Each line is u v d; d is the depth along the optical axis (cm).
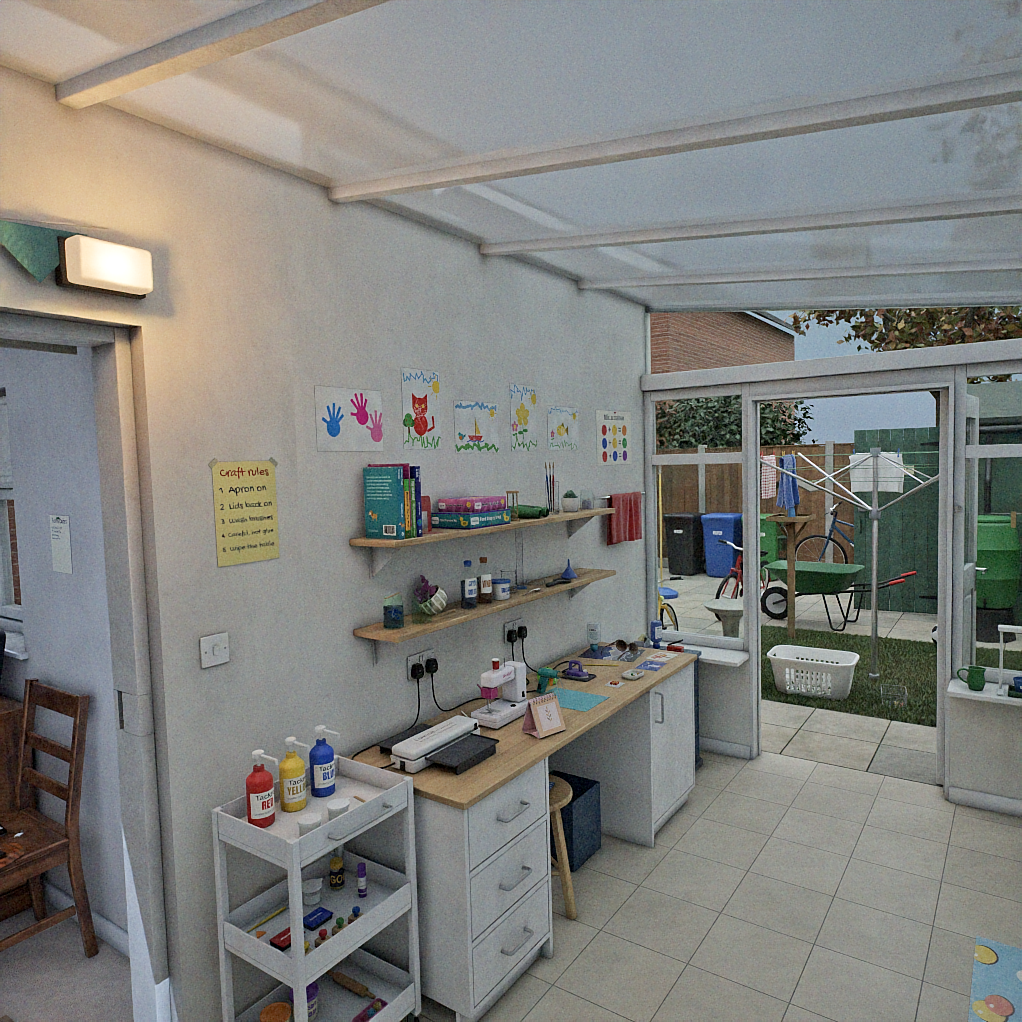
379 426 258.8
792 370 385.1
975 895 282.3
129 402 192.7
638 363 431.7
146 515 194.4
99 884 271.8
